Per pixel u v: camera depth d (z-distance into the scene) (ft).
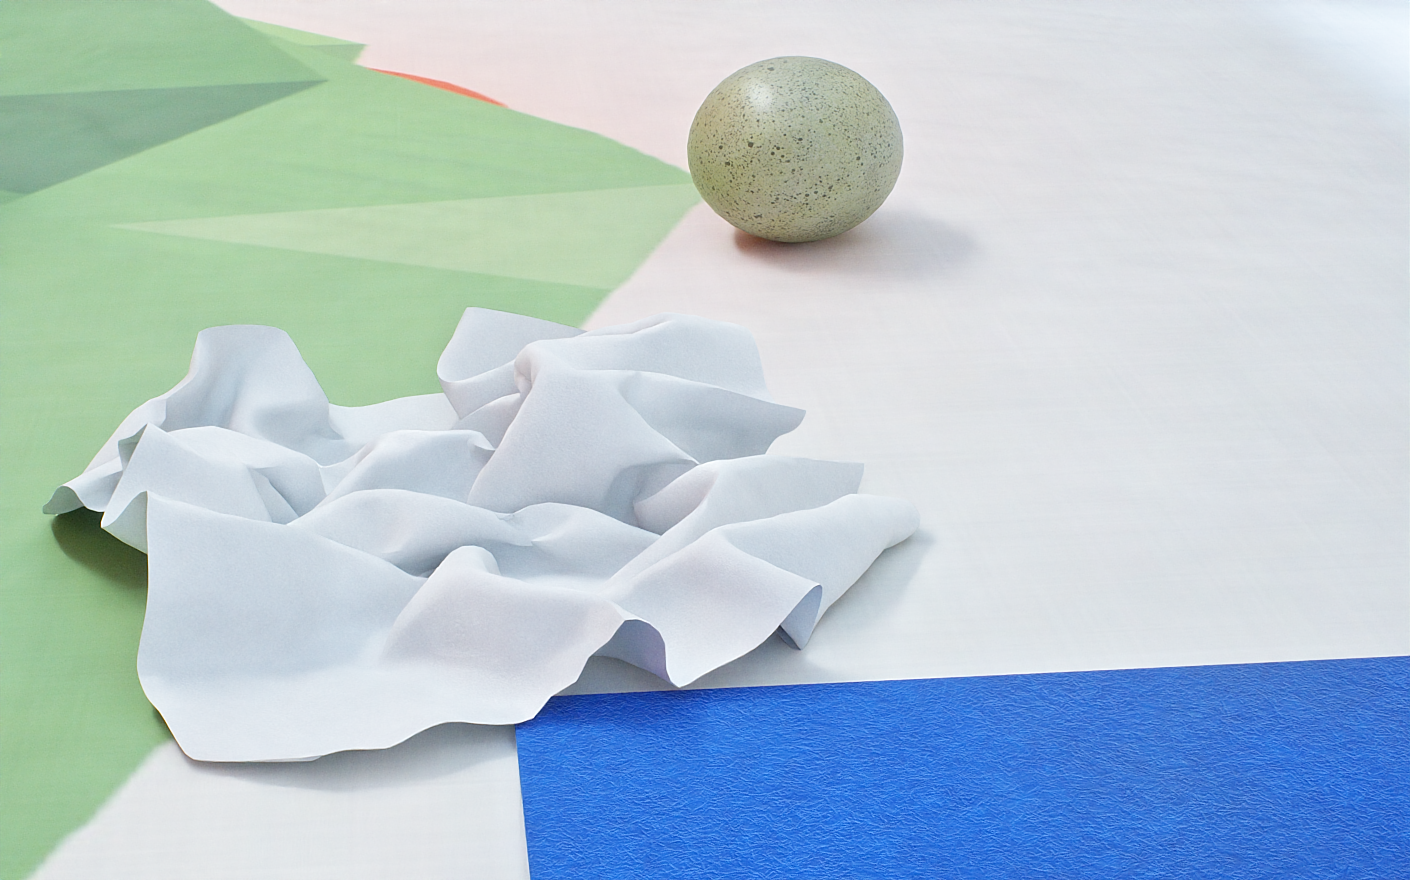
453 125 3.115
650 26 3.580
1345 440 2.177
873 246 2.671
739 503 1.914
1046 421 2.222
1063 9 3.655
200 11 3.686
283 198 2.843
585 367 2.026
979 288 2.546
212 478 1.867
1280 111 3.144
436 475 2.015
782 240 2.643
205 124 3.128
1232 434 2.192
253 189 2.876
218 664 1.783
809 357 2.371
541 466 1.957
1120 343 2.399
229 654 1.788
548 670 1.732
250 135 3.081
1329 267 2.597
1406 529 2.010
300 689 1.760
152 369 2.356
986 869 1.537
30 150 3.029
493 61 3.404
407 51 3.458
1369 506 2.051
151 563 1.761
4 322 2.477
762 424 2.042
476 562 1.794
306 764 1.683
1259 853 1.551
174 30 3.580
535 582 1.915
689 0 3.726
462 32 3.556
